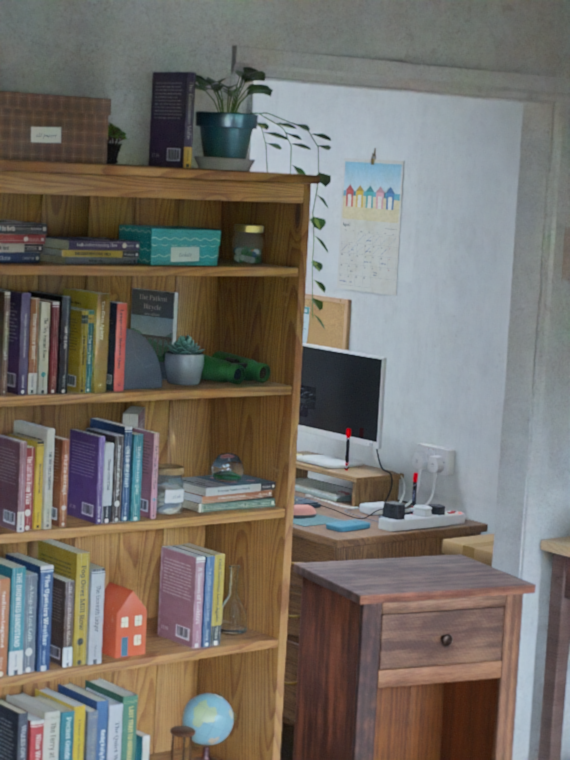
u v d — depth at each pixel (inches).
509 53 193.53
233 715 172.49
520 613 199.39
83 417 165.15
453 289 241.90
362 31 181.19
